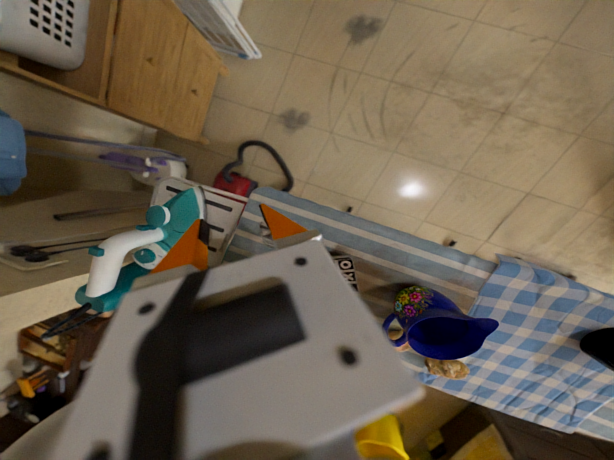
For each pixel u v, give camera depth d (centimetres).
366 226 35.5
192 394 5.7
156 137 130.5
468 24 91.8
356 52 101.3
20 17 52.7
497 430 119.5
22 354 128.0
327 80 106.6
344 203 122.6
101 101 71.9
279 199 36.8
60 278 48.8
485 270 34.3
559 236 109.0
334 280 8.4
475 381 40.4
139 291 9.0
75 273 51.8
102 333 128.0
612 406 37.3
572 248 109.5
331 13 98.7
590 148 96.8
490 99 97.8
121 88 73.6
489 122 100.4
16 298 42.3
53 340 116.3
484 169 106.1
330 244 37.5
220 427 5.1
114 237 29.1
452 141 105.0
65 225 71.5
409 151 109.5
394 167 112.8
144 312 7.9
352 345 6.3
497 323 23.7
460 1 90.2
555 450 119.5
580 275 112.5
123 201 113.0
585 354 35.4
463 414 147.5
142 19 69.5
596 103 92.1
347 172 117.5
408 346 37.2
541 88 93.7
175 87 89.9
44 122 86.5
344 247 37.2
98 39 65.5
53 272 49.8
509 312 35.5
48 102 84.6
